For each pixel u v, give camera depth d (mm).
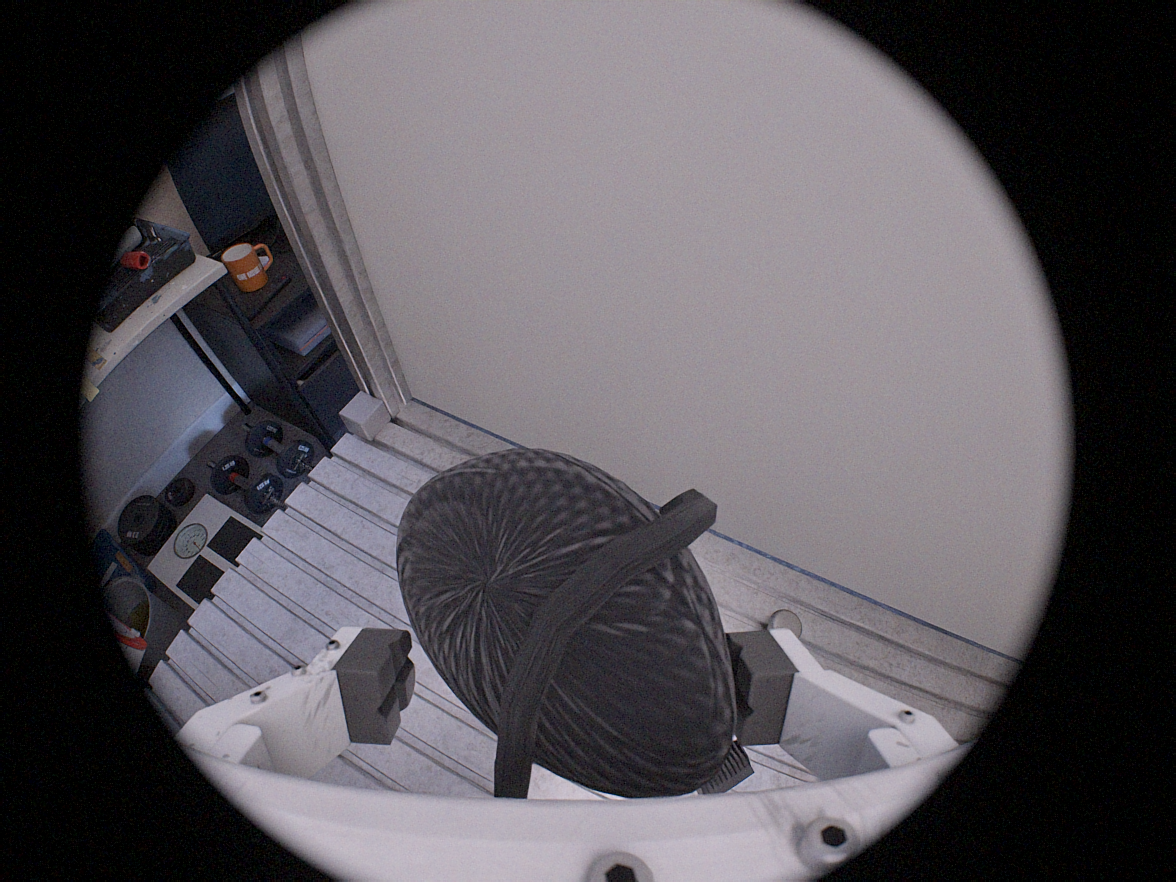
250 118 251
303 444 1239
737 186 209
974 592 353
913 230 185
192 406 1234
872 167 174
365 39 219
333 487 472
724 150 199
